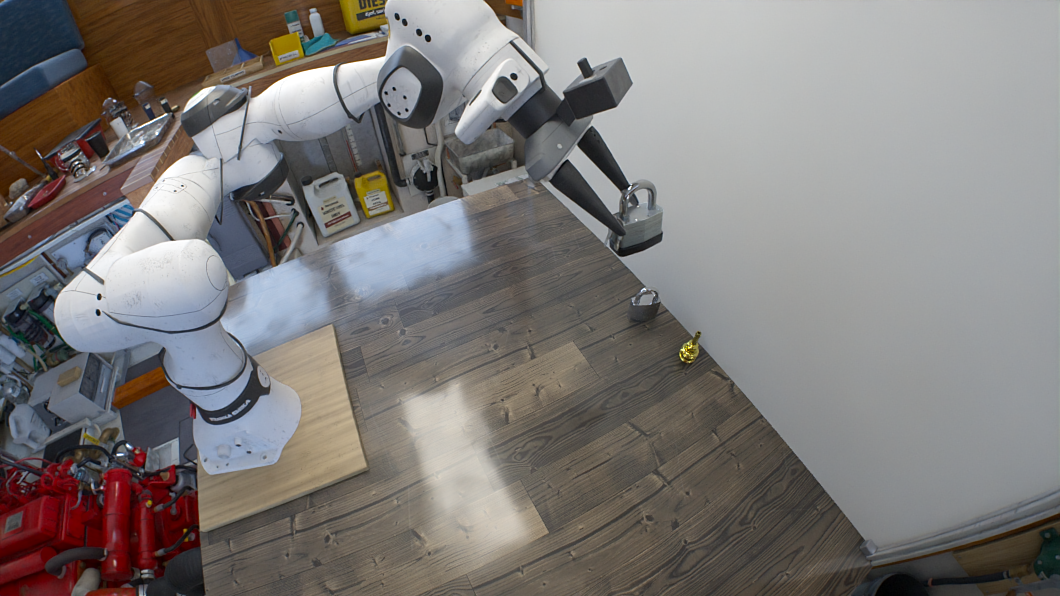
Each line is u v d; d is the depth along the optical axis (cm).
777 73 36.7
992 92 18.1
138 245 37.3
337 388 64.8
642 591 43.9
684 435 59.0
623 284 81.6
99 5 103.6
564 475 55.8
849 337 40.5
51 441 116.9
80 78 103.7
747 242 51.7
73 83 98.8
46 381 121.7
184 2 127.9
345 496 53.4
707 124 49.7
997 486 24.4
